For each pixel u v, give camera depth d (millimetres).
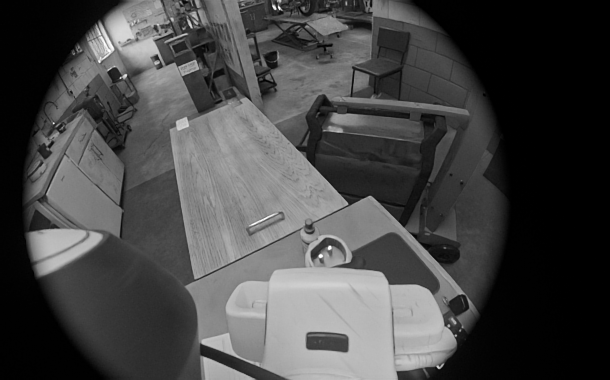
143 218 2108
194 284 557
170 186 2342
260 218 651
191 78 1106
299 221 614
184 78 1092
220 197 747
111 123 3388
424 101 2187
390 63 2177
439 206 1131
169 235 1890
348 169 1172
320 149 1160
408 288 195
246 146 913
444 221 1294
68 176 1563
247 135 967
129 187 2518
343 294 100
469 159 847
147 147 3075
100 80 4257
